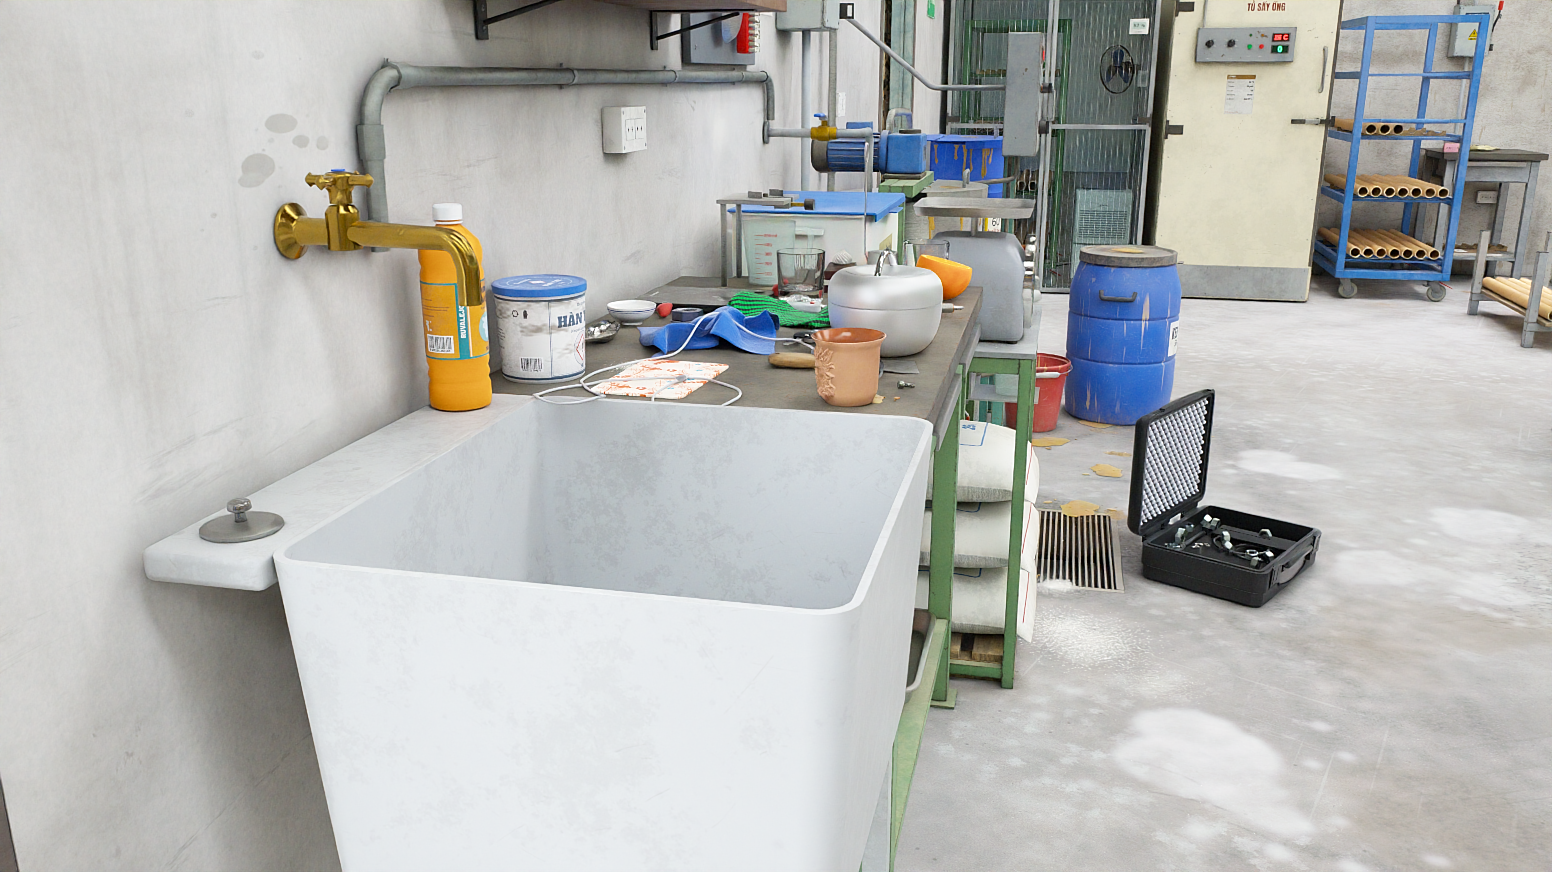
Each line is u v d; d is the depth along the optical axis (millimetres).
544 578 1532
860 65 4441
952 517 2426
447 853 1056
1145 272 4418
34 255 922
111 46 983
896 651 1267
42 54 918
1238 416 4694
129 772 1054
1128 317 4440
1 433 904
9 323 904
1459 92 7758
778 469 1464
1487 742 2394
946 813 2165
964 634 2860
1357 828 2120
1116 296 4435
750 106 2954
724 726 949
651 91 2252
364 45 1333
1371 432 4481
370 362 1385
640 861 1011
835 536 1465
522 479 1469
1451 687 2609
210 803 1162
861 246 2477
